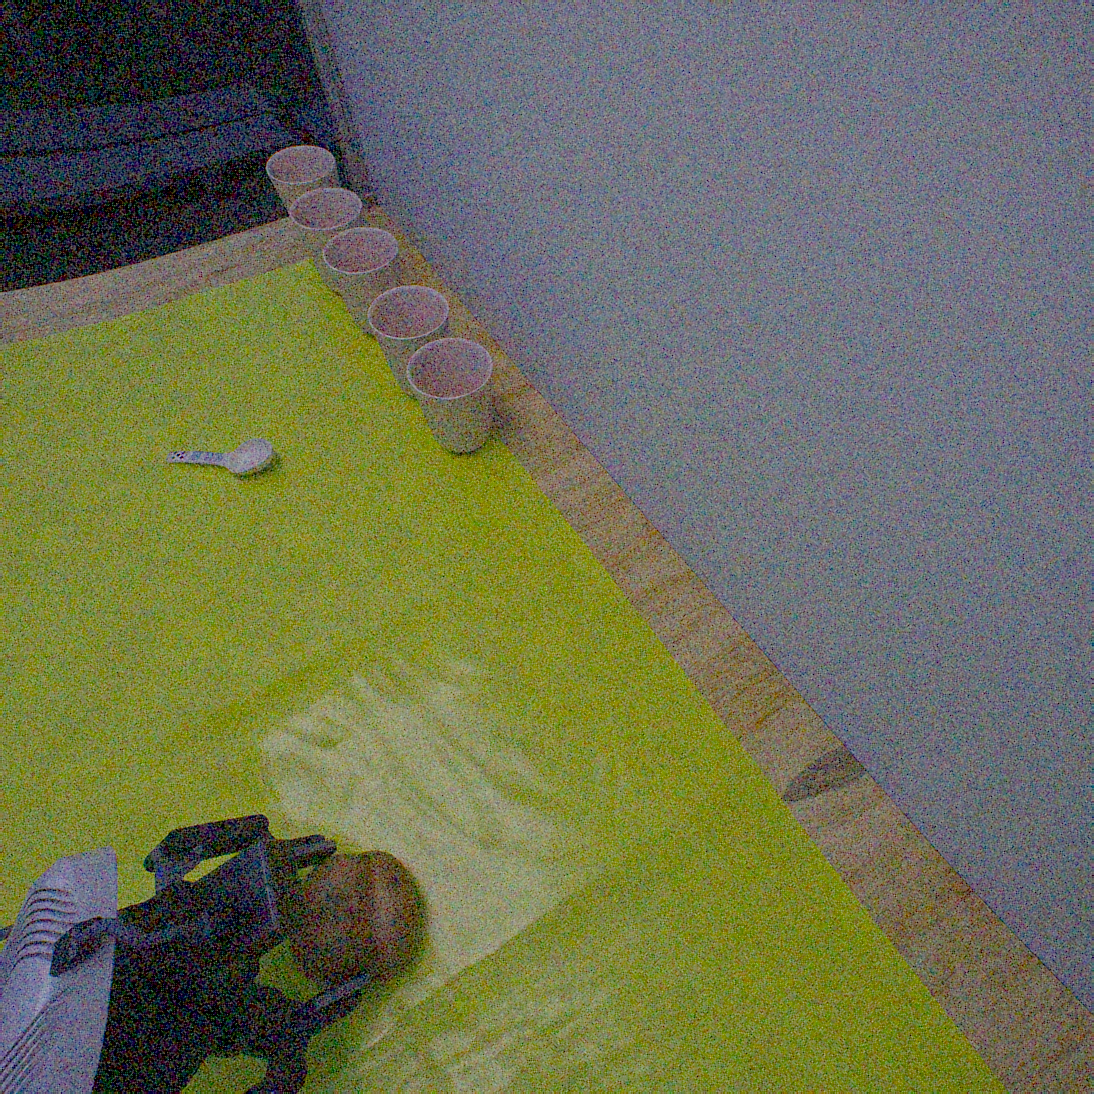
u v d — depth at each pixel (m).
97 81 2.489
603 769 0.513
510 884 0.471
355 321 0.757
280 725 0.522
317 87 2.557
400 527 0.635
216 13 2.785
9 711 0.547
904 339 0.304
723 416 0.452
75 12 2.676
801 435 0.393
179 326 0.790
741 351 0.404
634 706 0.538
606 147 0.426
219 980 0.349
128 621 0.586
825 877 0.472
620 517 0.638
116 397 0.728
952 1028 0.435
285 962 0.451
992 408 0.284
